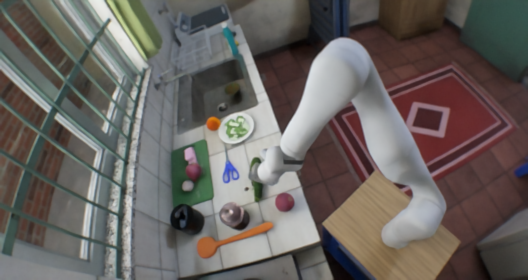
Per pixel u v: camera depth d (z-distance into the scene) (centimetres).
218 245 81.6
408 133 38.0
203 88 162.5
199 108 145.9
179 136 120.9
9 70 42.3
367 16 263.5
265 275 76.2
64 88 55.9
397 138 37.3
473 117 166.3
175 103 138.8
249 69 140.9
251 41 257.2
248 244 80.6
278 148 58.8
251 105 121.5
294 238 78.4
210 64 155.0
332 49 33.0
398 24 232.2
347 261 121.8
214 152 109.1
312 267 82.6
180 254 82.9
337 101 35.2
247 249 79.5
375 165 167.3
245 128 110.7
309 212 82.8
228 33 140.7
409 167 38.4
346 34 203.2
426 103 187.5
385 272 63.6
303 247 78.2
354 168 170.6
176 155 112.1
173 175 105.2
